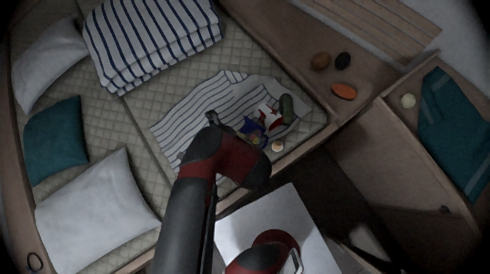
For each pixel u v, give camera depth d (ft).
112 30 3.287
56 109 3.464
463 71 2.474
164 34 3.204
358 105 3.273
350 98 3.223
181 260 1.002
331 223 5.081
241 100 3.444
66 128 3.387
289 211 3.207
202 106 3.496
